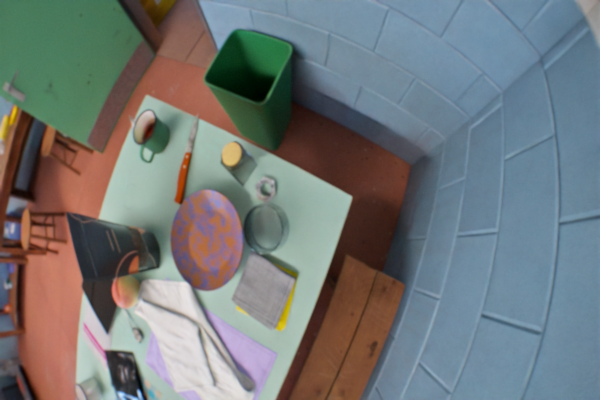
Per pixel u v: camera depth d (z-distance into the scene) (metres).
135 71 1.342
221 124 1.340
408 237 0.989
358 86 0.936
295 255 0.470
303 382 0.686
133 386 0.395
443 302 0.552
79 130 1.032
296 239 0.475
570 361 0.096
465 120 0.705
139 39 1.225
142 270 0.397
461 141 0.718
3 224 0.633
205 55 1.445
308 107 1.321
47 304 1.134
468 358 0.355
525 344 0.213
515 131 0.398
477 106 0.607
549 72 0.251
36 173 1.391
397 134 1.091
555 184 0.234
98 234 0.302
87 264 0.247
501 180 0.438
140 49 1.283
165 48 1.491
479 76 0.509
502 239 0.383
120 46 1.091
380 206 1.231
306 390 0.680
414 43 0.583
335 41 0.766
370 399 0.691
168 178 0.506
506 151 0.431
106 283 0.443
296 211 0.485
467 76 0.543
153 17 1.569
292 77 1.124
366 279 0.742
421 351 0.556
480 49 0.432
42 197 1.330
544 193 0.266
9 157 0.634
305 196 0.490
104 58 1.006
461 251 0.550
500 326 0.299
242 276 0.458
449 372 0.395
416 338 0.612
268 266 0.452
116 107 1.311
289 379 1.085
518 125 0.386
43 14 0.403
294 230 0.478
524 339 0.220
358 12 0.598
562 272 0.176
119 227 0.376
